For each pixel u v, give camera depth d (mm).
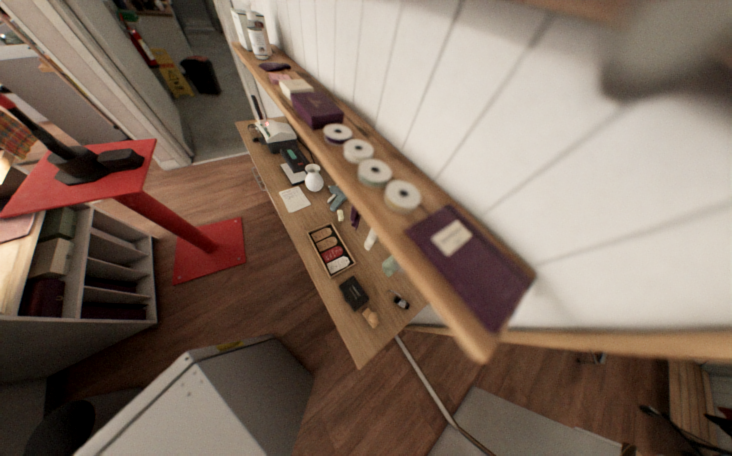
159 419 389
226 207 1685
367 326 552
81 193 611
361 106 528
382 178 358
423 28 297
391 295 622
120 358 965
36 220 695
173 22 2539
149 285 1127
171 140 1661
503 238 338
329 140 430
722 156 135
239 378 546
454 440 944
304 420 968
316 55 613
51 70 1054
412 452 963
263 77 605
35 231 674
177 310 1153
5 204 697
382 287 633
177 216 1059
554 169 237
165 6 2685
